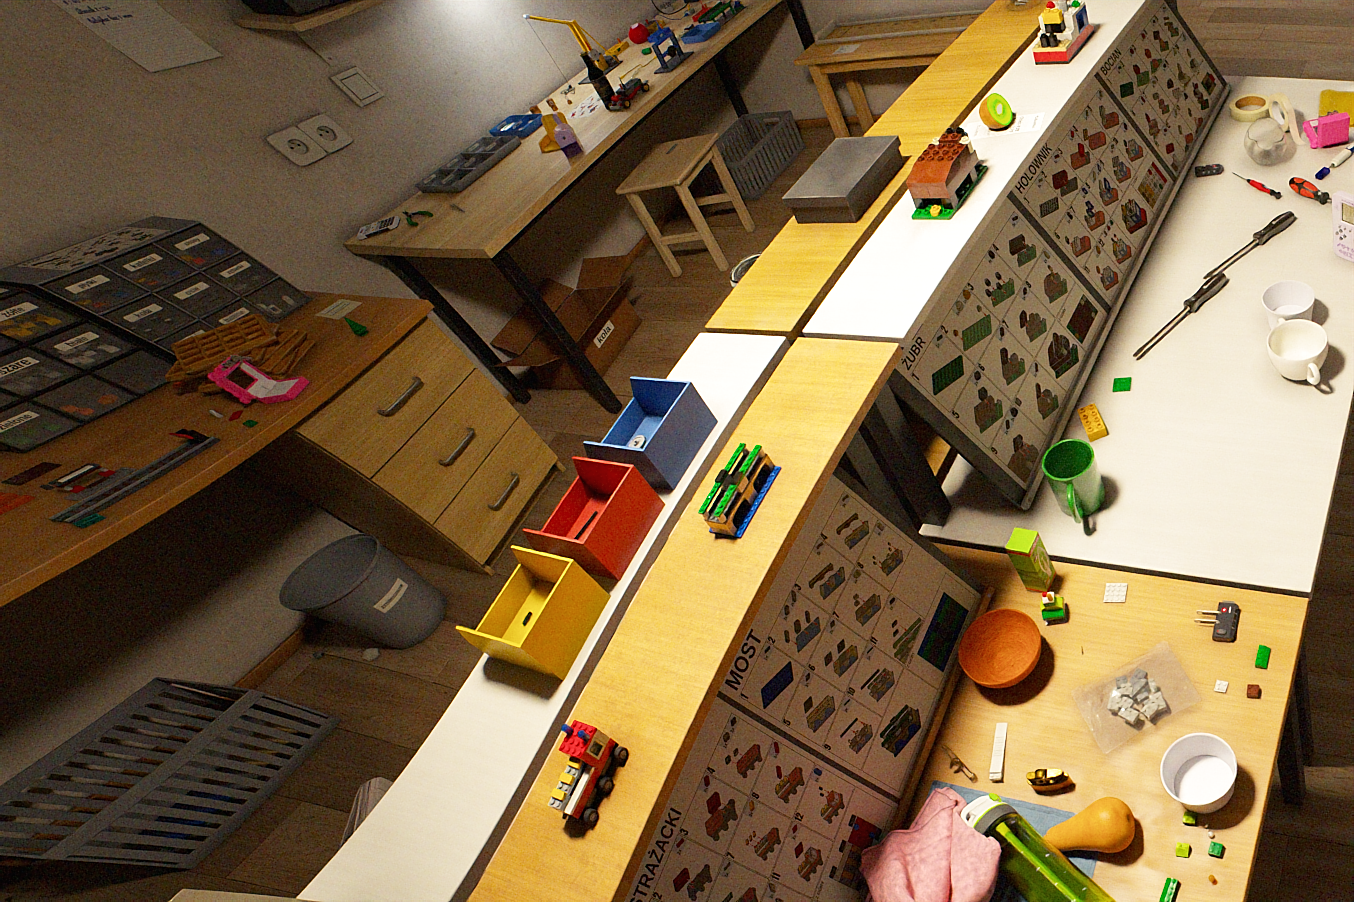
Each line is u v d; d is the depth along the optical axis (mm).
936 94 1424
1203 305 1716
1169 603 1336
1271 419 1539
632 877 679
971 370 1384
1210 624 1314
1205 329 1676
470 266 2534
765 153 3657
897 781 1151
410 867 664
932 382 1313
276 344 1796
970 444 1363
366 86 2162
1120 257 1746
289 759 1933
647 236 3302
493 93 2499
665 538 901
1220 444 1511
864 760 1114
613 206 3098
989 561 1390
